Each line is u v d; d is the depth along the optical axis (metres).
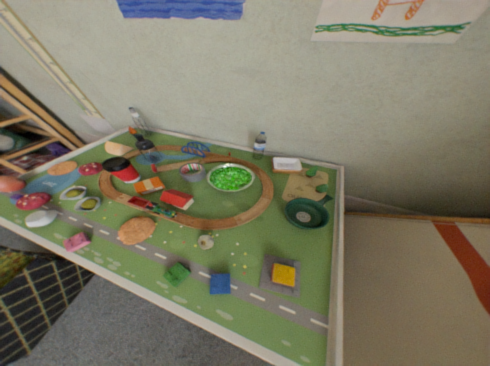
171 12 0.452
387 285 0.552
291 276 0.365
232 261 0.421
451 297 0.420
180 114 0.786
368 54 0.392
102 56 0.654
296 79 0.490
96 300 0.673
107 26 0.545
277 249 0.445
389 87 0.432
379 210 0.870
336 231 0.485
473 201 0.645
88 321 0.625
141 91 0.744
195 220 0.496
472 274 0.415
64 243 0.434
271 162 0.731
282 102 0.565
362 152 0.626
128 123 1.008
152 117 0.878
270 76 0.507
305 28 0.391
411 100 0.439
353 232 0.777
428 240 0.521
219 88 0.600
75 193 0.547
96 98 0.902
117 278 0.390
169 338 0.594
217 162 0.726
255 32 0.429
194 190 0.600
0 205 0.540
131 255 0.429
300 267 0.412
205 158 0.734
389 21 0.339
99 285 0.712
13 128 1.598
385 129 0.526
